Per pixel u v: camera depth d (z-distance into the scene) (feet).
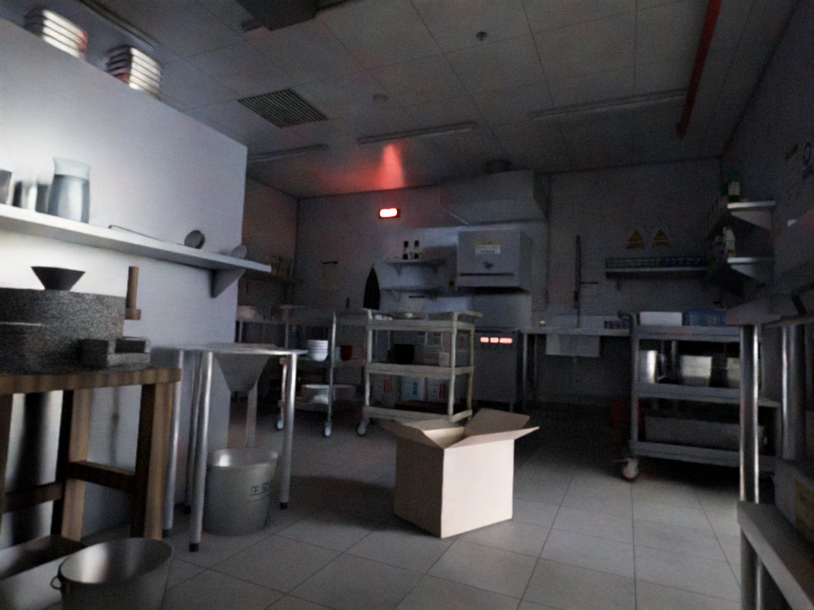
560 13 9.361
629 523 6.603
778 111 9.862
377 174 19.074
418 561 5.211
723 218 11.074
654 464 10.032
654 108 12.905
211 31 10.389
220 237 7.257
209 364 5.350
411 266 20.165
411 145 16.067
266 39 10.590
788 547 2.249
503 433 6.015
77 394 4.909
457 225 19.461
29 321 3.695
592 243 17.268
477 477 6.239
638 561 5.438
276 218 21.483
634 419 8.735
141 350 3.878
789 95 9.196
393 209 20.606
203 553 5.185
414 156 17.026
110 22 9.913
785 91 9.434
